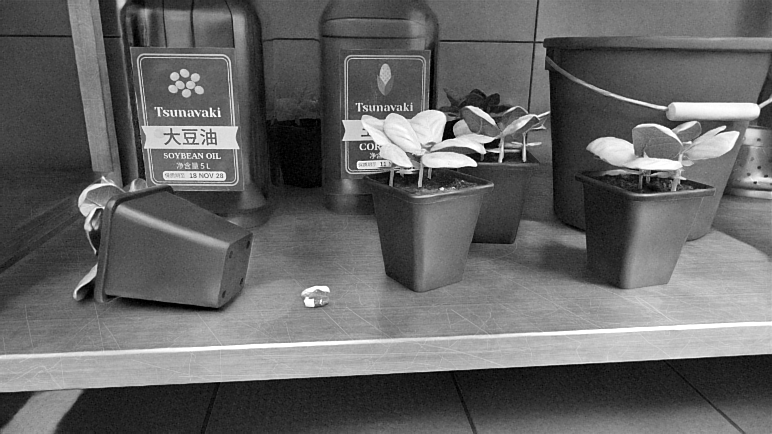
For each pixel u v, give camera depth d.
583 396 0.663
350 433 0.595
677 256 0.489
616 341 0.421
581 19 0.997
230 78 0.556
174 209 0.447
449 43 0.985
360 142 0.641
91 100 0.885
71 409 0.628
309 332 0.409
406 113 0.642
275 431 0.597
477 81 1.011
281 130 0.808
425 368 0.410
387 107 0.635
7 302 0.450
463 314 0.440
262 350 0.392
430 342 0.404
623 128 0.570
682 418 0.625
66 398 0.647
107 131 0.903
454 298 0.468
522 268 0.533
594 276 0.516
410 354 0.405
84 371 0.382
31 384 0.381
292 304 0.453
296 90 0.858
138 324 0.418
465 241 0.482
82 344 0.389
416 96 0.638
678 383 0.691
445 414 0.628
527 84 1.023
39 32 0.910
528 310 0.448
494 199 0.577
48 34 0.912
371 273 0.517
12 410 0.624
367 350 0.401
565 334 0.415
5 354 0.375
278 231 0.632
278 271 0.519
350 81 0.618
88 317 0.427
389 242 0.490
